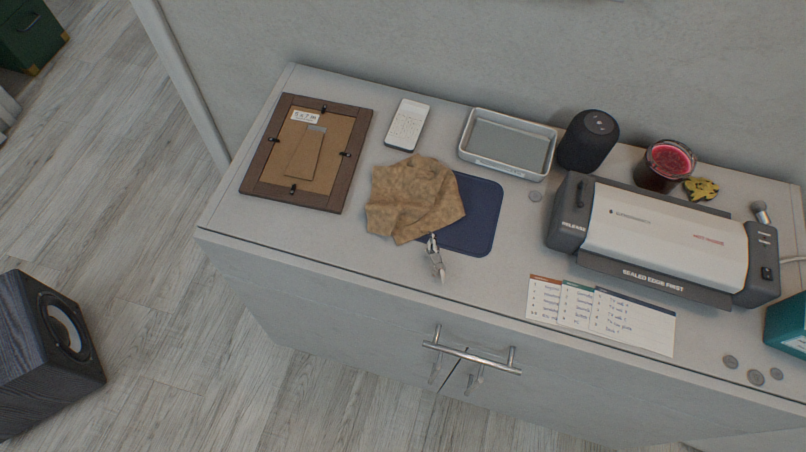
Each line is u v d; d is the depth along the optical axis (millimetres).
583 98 879
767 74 742
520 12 768
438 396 1411
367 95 951
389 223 781
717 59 744
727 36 710
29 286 1231
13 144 1774
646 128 897
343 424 1366
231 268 888
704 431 908
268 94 1134
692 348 735
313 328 1113
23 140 1784
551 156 860
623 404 912
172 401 1378
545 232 820
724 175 891
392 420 1376
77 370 1232
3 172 1716
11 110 1805
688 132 878
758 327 755
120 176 1727
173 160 1768
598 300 763
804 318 679
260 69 1066
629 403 895
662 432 1004
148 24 1026
